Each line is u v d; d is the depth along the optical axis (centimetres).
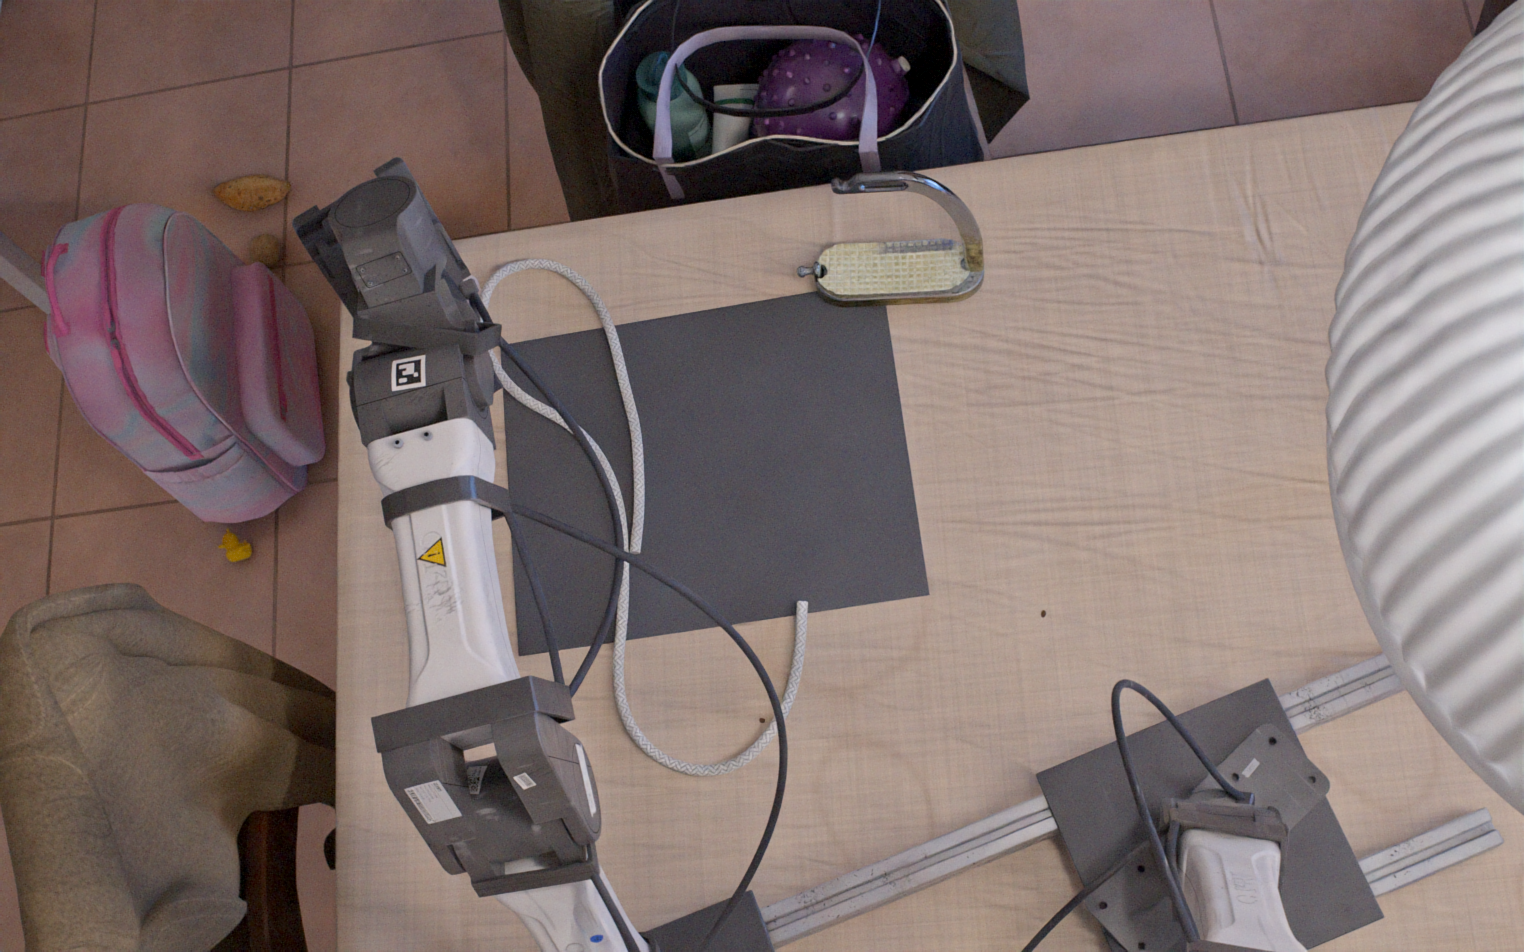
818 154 157.6
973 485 140.2
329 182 251.5
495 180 247.1
